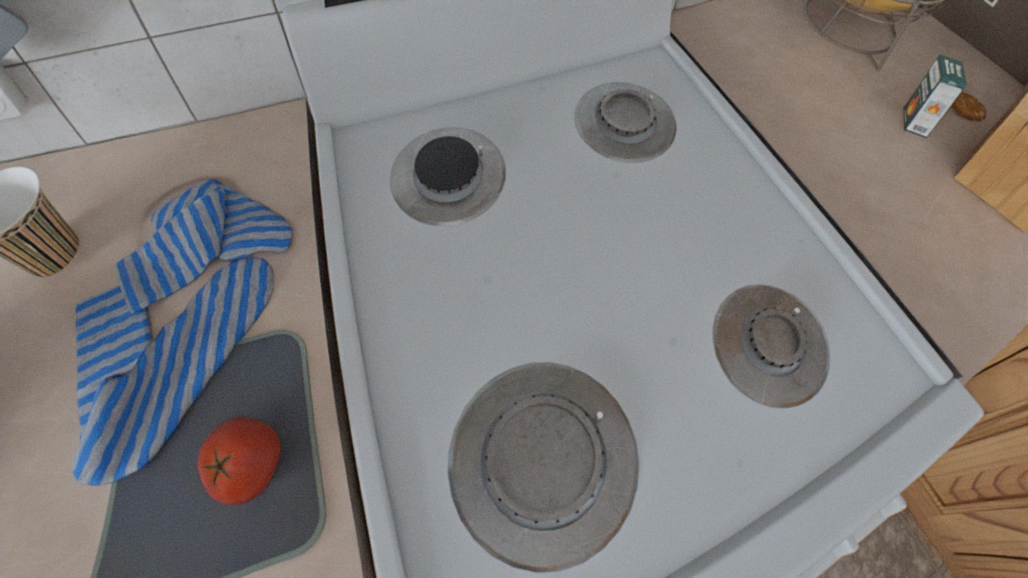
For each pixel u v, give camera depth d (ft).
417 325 1.505
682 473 1.201
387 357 1.421
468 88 2.284
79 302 1.448
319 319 1.542
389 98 2.152
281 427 1.268
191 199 1.759
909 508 2.936
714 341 1.491
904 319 1.490
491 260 1.695
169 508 1.071
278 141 2.099
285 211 1.844
